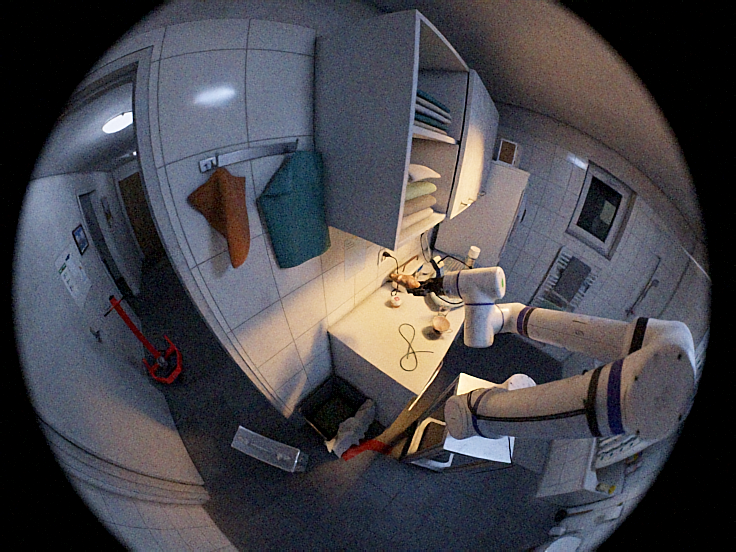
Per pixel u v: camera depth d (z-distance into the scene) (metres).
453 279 0.635
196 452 1.013
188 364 1.628
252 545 0.538
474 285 0.573
